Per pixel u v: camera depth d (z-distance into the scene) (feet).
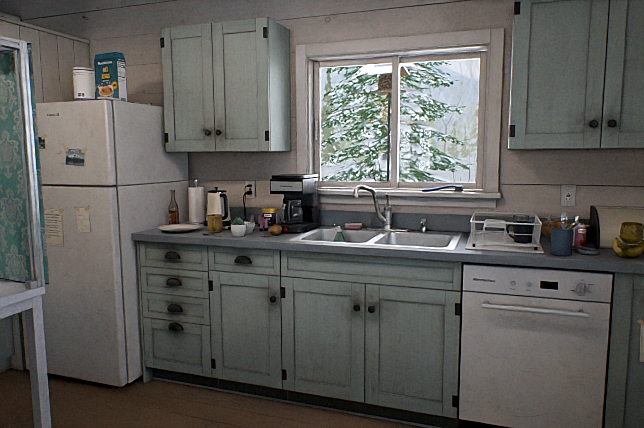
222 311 8.951
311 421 8.295
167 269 9.221
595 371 6.924
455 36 8.855
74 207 9.121
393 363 7.970
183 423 8.253
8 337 10.181
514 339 7.241
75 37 11.224
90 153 8.857
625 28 7.134
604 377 6.895
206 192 11.040
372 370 8.078
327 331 8.297
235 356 8.969
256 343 8.789
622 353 6.809
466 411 7.604
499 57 8.653
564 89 7.510
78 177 9.014
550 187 8.677
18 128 5.980
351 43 9.498
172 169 10.469
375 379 8.079
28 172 5.839
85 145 8.874
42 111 9.119
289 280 8.395
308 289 8.296
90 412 8.621
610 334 6.836
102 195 8.877
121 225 9.102
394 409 8.256
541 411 7.231
